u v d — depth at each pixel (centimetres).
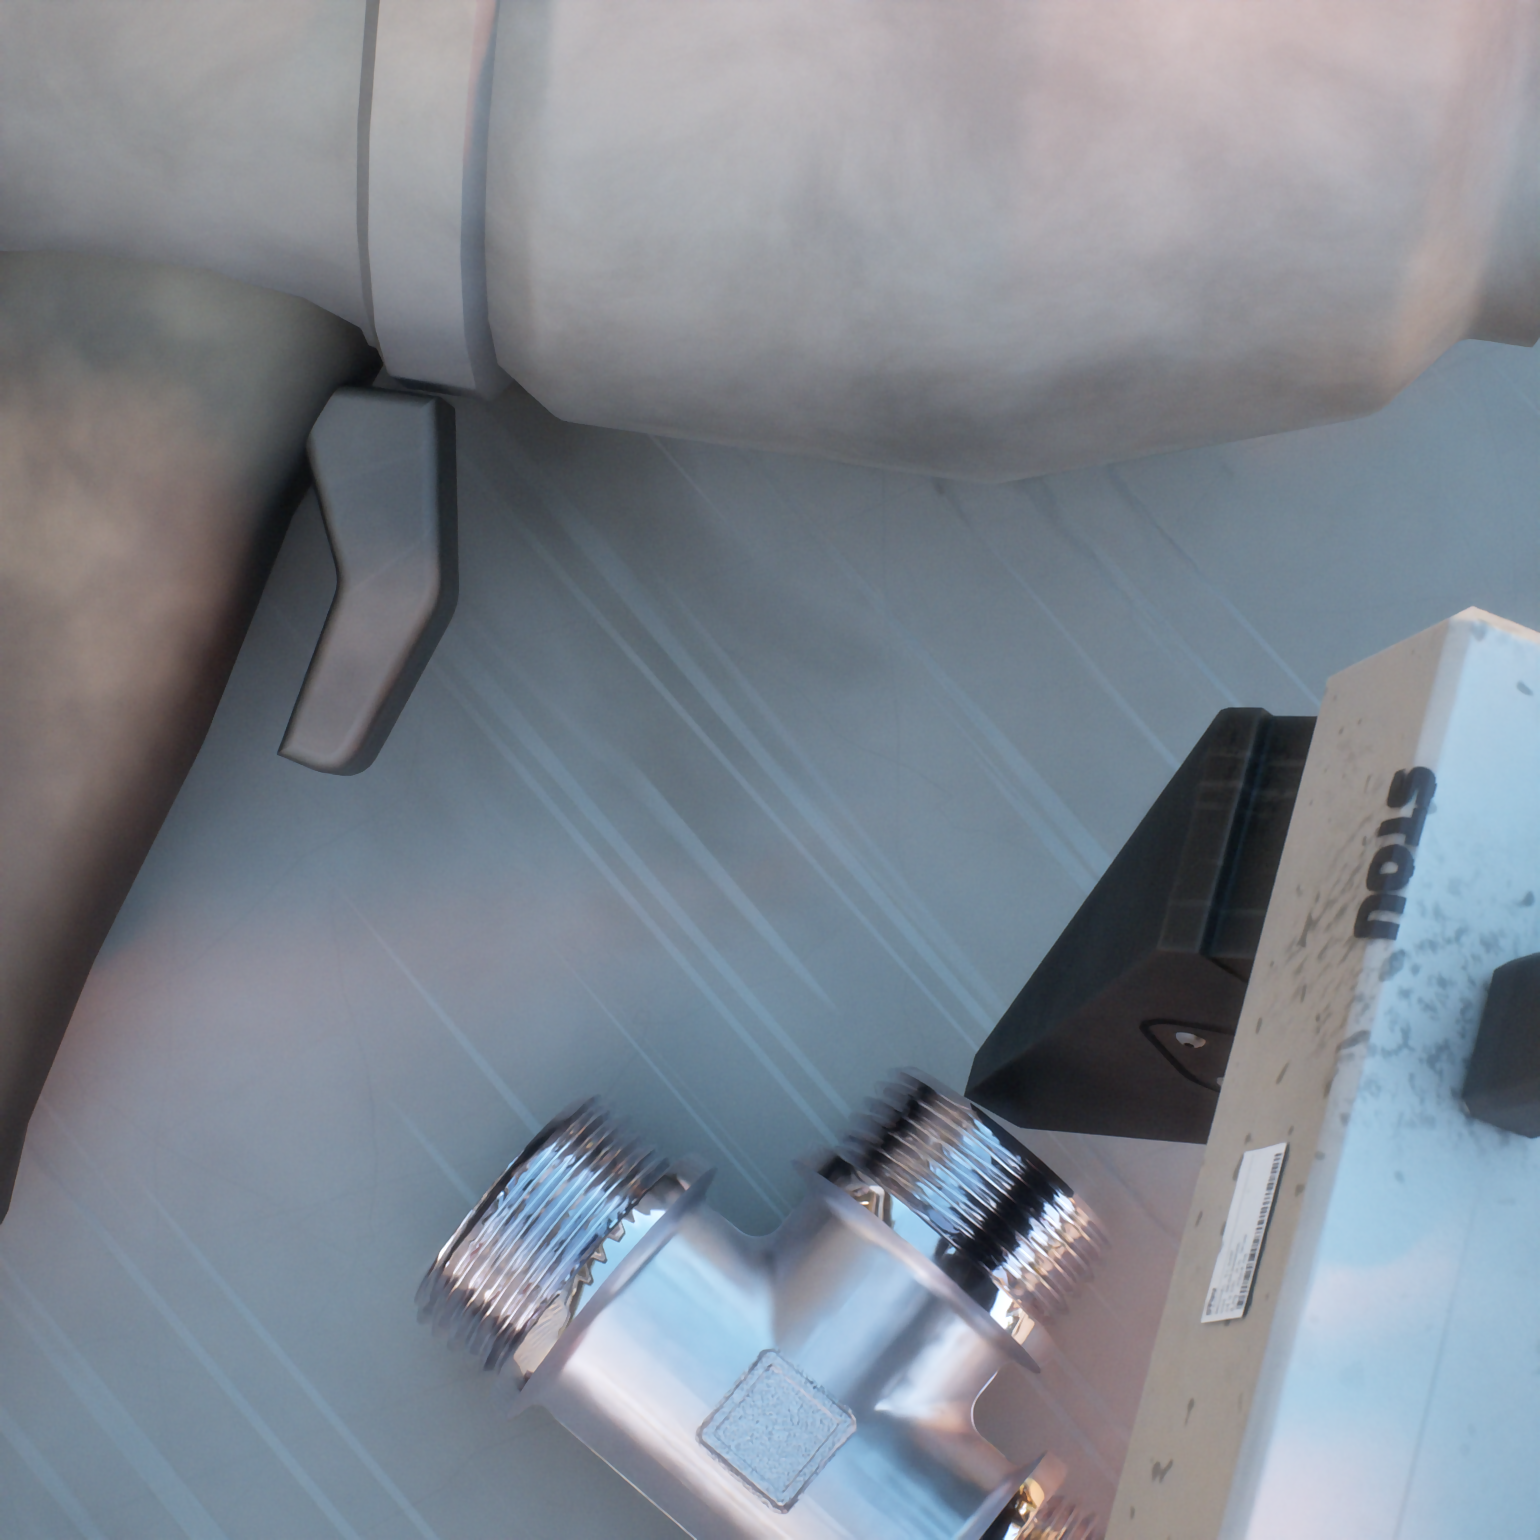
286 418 47.7
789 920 51.4
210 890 51.5
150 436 47.3
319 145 45.5
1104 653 52.0
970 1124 47.6
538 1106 50.9
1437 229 45.4
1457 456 52.5
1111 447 47.5
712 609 52.2
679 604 52.2
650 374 46.6
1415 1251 31.0
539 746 51.8
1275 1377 30.5
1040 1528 46.9
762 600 52.2
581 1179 47.6
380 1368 50.3
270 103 45.3
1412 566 52.2
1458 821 31.7
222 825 51.7
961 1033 51.1
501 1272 47.3
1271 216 44.8
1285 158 44.6
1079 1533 47.1
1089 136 44.1
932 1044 51.1
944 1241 46.9
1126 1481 32.3
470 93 44.7
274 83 45.2
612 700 52.0
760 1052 51.1
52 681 47.2
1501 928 31.6
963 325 45.1
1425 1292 30.9
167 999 51.2
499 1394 47.7
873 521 52.4
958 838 51.6
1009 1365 50.3
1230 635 52.1
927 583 52.2
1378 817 32.1
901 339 45.4
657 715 51.9
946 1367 47.4
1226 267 45.0
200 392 47.3
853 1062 51.0
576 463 52.6
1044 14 43.7
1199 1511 30.8
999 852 51.5
